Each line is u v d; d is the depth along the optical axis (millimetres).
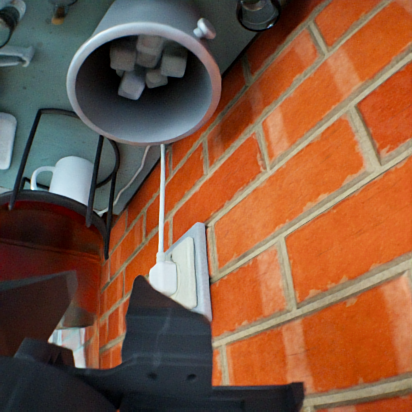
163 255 408
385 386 195
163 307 114
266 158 345
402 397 181
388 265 211
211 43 408
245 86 409
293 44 342
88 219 427
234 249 353
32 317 133
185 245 396
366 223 230
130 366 97
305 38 327
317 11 323
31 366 80
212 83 306
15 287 120
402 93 223
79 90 299
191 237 408
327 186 267
